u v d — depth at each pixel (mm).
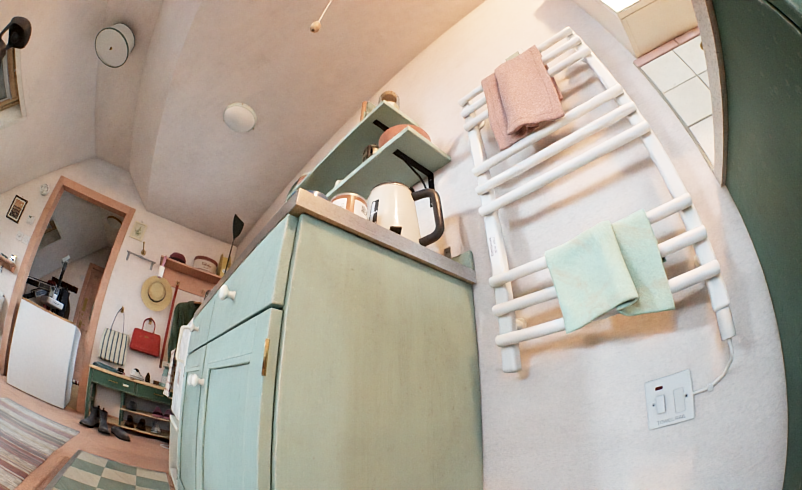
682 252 427
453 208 939
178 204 2643
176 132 1882
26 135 1270
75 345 1802
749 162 240
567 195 663
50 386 1257
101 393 1758
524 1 1008
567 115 609
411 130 913
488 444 586
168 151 2033
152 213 2751
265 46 1430
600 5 555
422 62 1461
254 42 1397
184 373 1062
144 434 1824
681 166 460
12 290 1306
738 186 310
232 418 453
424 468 470
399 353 541
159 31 1391
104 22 1204
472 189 905
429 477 468
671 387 360
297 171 2346
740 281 319
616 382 449
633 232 431
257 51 1450
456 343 658
